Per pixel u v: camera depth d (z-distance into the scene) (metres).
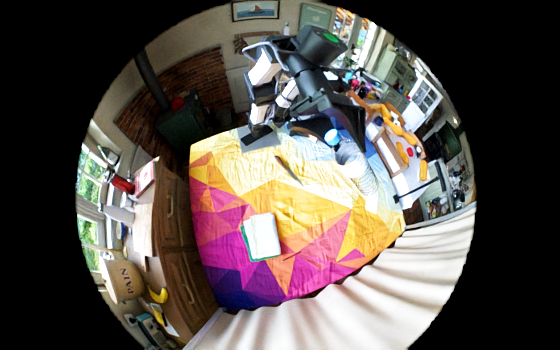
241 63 0.953
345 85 0.163
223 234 0.567
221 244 0.553
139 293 0.220
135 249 0.323
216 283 0.493
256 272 0.521
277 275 0.519
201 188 0.630
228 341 0.209
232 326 0.309
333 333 0.190
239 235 0.569
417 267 0.216
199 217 0.585
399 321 0.081
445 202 0.777
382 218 0.600
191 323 0.301
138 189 0.410
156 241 0.372
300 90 0.156
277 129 0.752
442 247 0.142
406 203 0.653
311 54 0.091
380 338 0.072
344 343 0.128
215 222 0.582
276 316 0.380
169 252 0.451
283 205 0.614
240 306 0.461
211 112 1.527
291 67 0.136
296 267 0.532
